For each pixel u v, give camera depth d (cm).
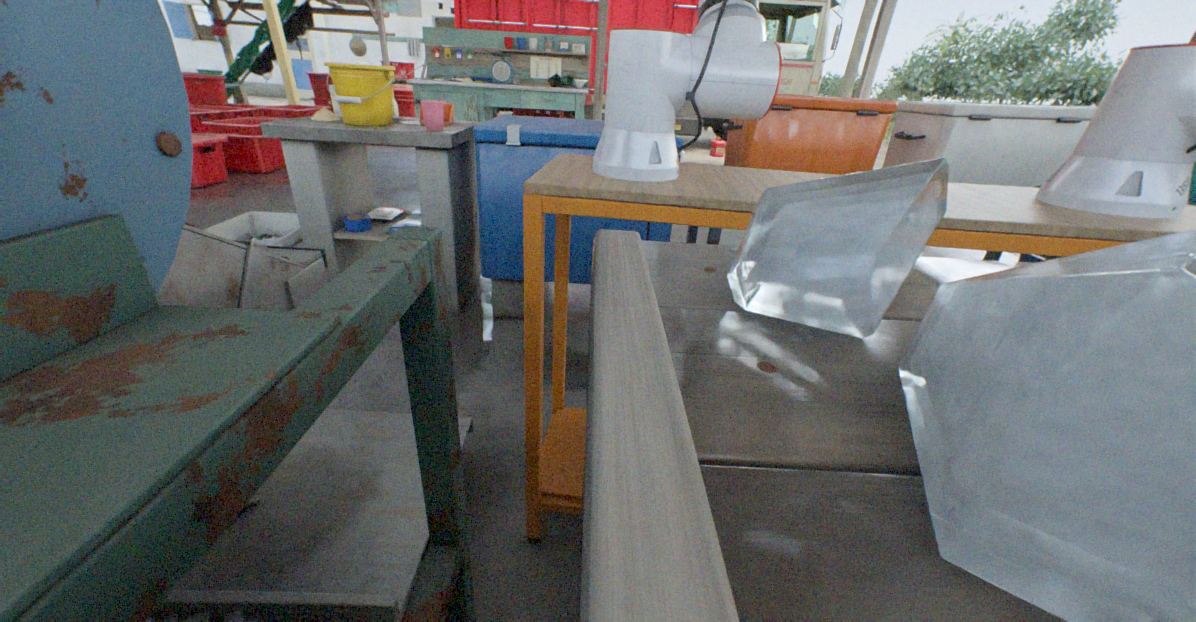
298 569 55.5
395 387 148.5
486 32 440.9
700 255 48.5
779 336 33.6
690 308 37.6
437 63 453.1
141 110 26.8
